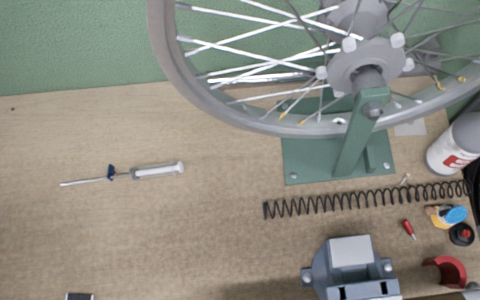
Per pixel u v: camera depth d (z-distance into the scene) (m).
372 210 0.756
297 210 0.715
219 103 0.574
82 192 0.753
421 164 0.789
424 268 0.723
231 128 0.803
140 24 0.659
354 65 0.442
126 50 0.723
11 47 0.676
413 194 0.768
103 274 0.705
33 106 0.808
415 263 0.726
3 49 0.678
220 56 0.778
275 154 0.788
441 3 0.702
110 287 0.699
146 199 0.751
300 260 0.722
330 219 0.748
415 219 0.752
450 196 0.757
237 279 0.708
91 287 0.698
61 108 0.808
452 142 0.647
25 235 0.724
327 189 0.767
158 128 0.799
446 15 0.739
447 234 0.745
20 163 0.768
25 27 0.633
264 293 0.702
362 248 0.627
